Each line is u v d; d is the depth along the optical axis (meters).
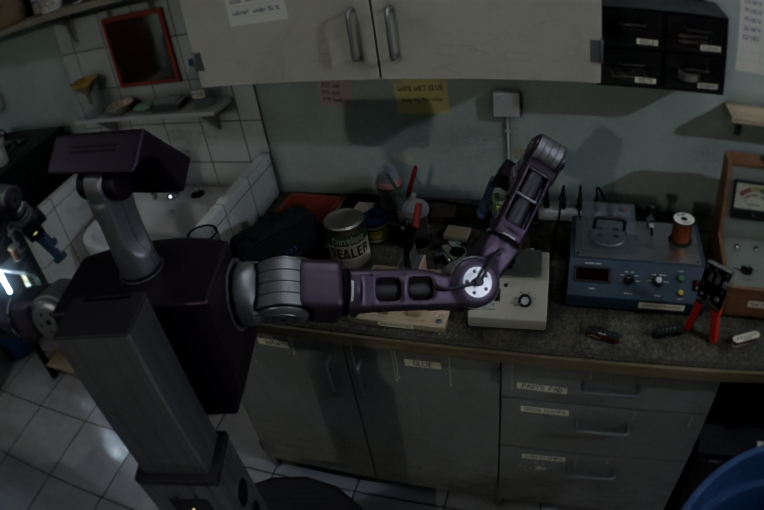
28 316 1.008
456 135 1.664
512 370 1.363
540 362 1.267
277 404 1.742
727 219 1.326
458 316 1.388
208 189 2.009
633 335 1.260
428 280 1.046
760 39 1.212
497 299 1.314
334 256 1.550
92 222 1.951
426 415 1.566
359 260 1.549
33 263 1.974
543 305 1.289
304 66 1.315
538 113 1.550
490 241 1.072
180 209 1.994
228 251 0.986
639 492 1.545
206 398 1.008
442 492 1.881
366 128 1.733
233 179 1.988
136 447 0.936
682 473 1.568
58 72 1.911
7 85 2.020
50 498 1.972
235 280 0.967
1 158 1.800
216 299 0.908
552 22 1.096
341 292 0.984
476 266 1.050
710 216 1.563
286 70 1.333
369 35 1.225
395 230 1.699
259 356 1.613
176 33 1.685
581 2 1.052
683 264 1.284
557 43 1.120
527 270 1.313
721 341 1.198
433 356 1.410
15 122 2.136
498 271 1.069
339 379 1.573
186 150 1.966
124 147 0.801
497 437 1.544
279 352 1.574
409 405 1.559
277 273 0.969
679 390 1.257
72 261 1.998
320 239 1.564
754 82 1.290
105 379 0.827
